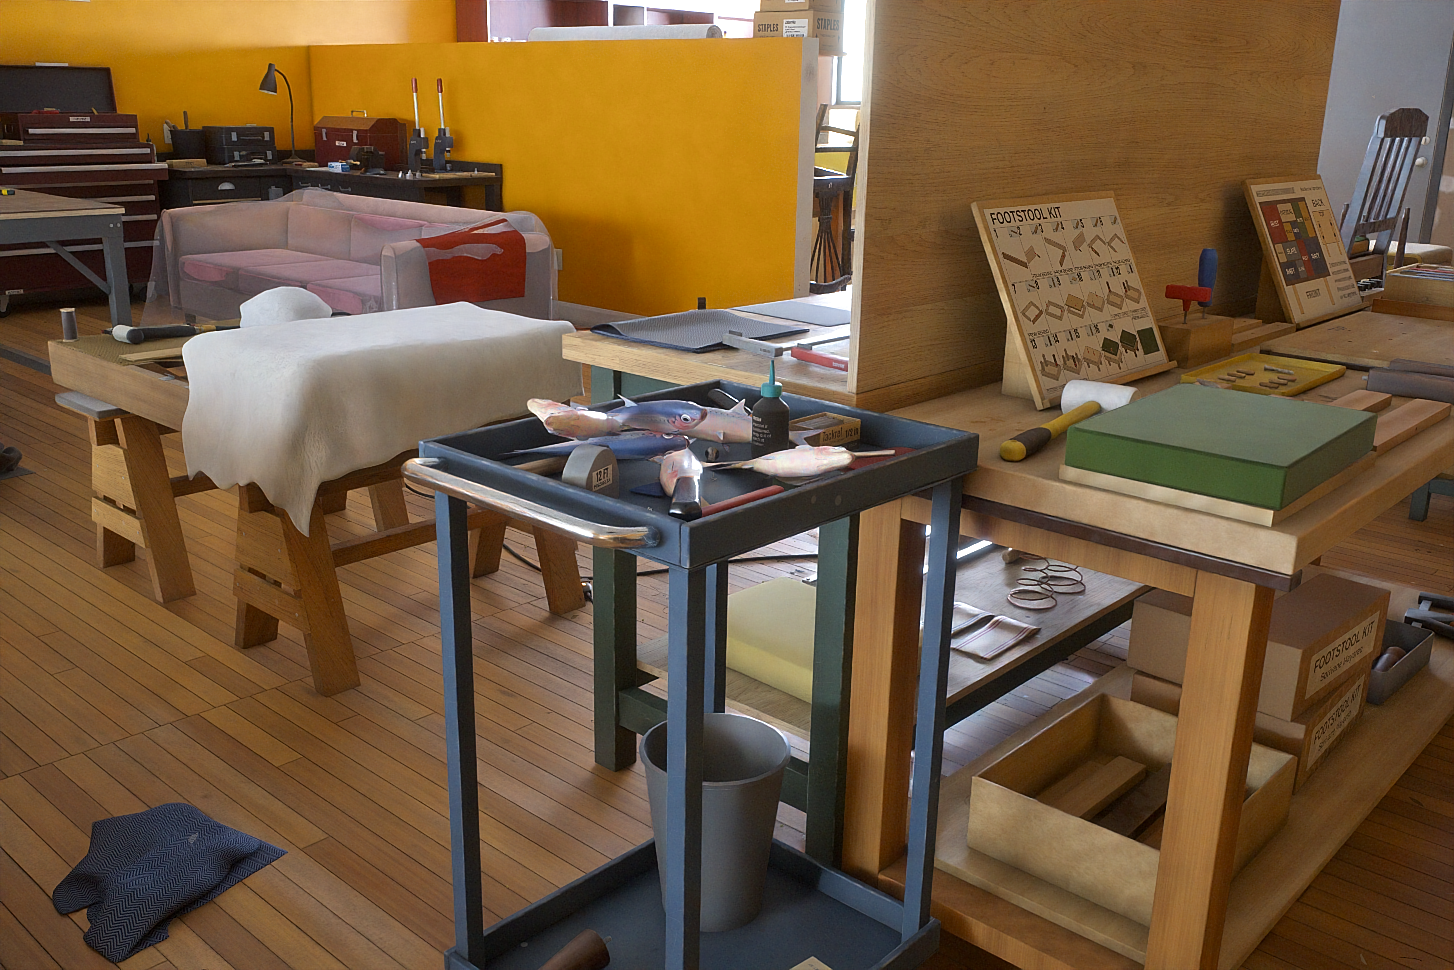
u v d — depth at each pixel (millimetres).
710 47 6297
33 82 7415
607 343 2234
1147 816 2003
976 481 1664
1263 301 2767
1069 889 1897
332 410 2561
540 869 2206
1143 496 1529
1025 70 2049
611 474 1474
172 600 3310
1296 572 1427
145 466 3285
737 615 2529
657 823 1868
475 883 1724
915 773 1776
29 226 4095
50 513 3962
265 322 3415
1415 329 2594
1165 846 1629
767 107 6135
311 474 2537
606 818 2366
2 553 3618
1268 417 1640
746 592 2663
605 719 2509
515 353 2874
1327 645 2193
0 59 7289
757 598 2619
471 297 5573
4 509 3989
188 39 8037
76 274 7367
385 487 3772
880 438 1738
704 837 1822
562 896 1899
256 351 2634
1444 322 2688
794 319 2507
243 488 2773
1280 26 2757
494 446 1630
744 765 1982
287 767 2517
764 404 1619
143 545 3275
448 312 3132
